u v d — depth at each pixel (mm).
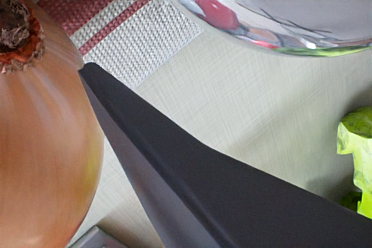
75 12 171
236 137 278
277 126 296
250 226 53
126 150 73
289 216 53
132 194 254
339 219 52
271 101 277
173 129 65
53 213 105
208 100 244
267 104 276
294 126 308
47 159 101
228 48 230
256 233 52
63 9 167
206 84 236
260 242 51
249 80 254
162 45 202
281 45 128
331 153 363
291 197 55
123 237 273
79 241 249
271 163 320
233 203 55
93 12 175
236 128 273
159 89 220
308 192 55
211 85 239
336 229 51
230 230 53
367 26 139
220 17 113
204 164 60
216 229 54
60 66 108
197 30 209
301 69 275
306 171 357
